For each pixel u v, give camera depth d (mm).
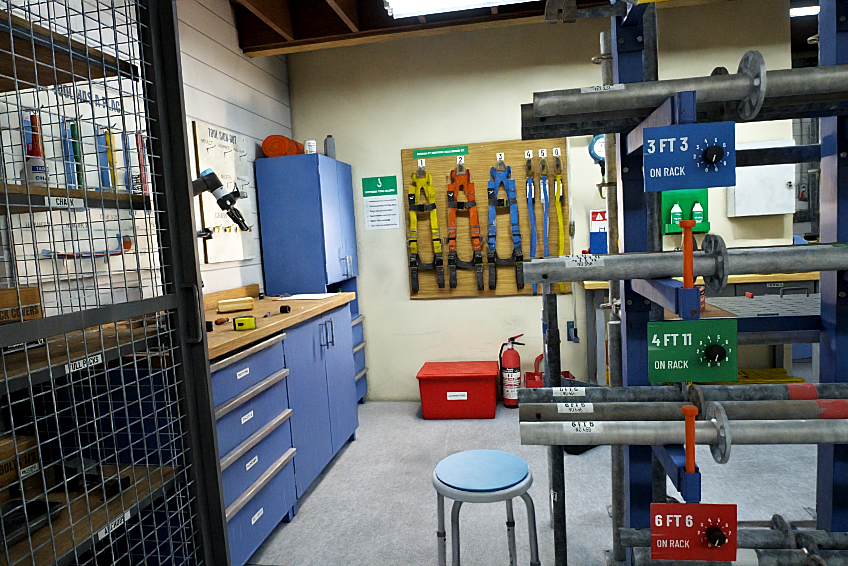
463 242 3914
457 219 3904
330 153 3789
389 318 4082
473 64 3795
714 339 954
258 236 3468
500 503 2487
